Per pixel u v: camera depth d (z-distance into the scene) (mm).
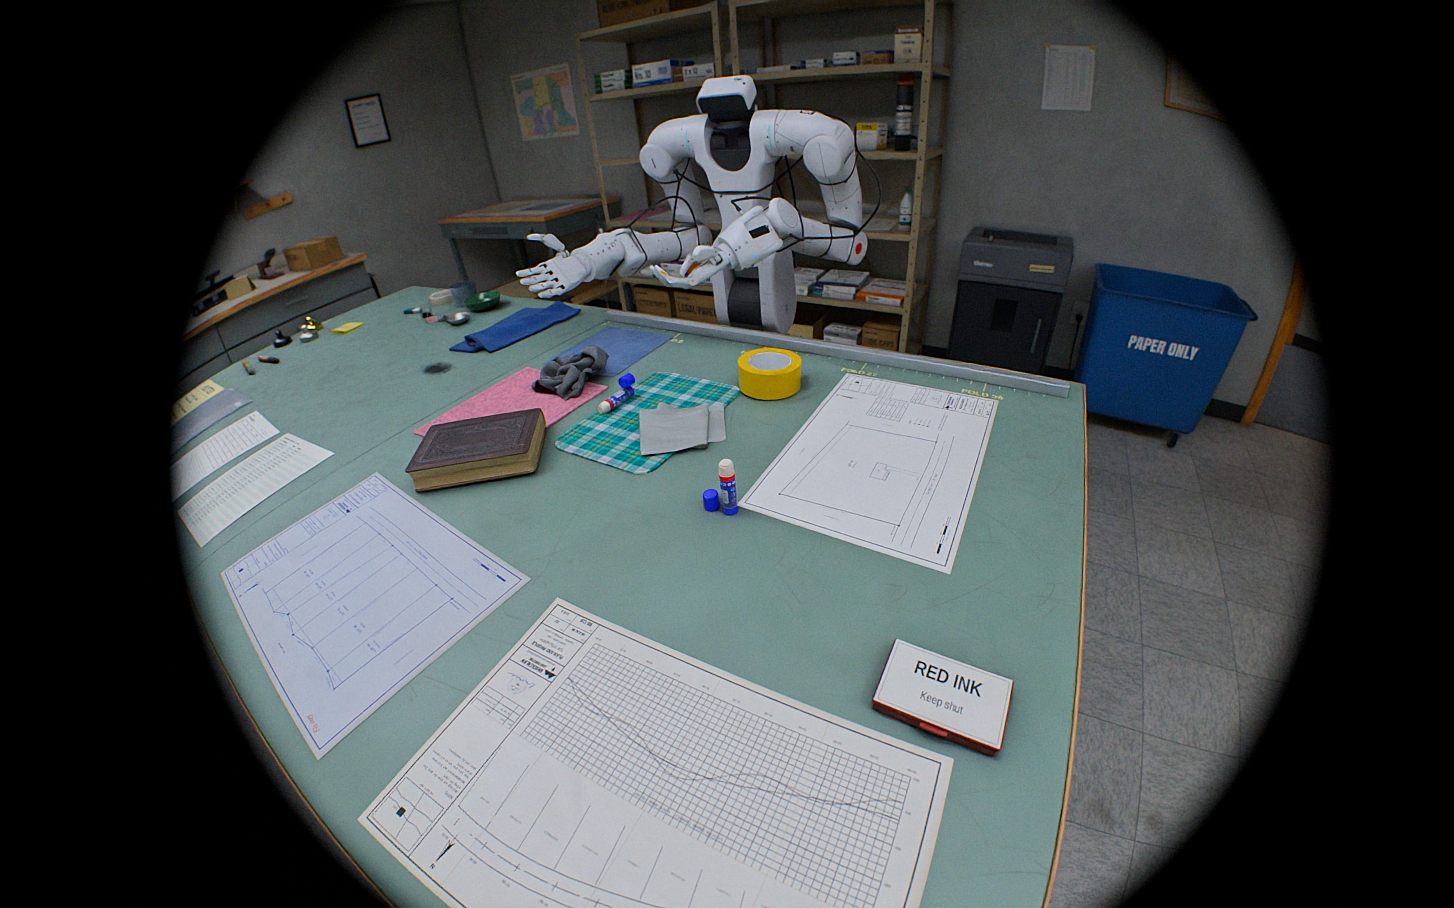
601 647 508
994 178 2334
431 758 413
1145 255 2176
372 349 1281
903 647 470
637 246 1278
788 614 530
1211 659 1319
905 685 439
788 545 611
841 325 2877
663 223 2857
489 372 1086
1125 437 2268
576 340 1204
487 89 3446
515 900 322
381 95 2932
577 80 3084
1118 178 2069
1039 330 2254
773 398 903
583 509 689
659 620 532
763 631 514
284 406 1038
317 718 438
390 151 3126
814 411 867
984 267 2228
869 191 2657
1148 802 1037
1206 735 1138
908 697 429
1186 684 1271
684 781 397
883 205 2663
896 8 2113
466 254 3871
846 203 1200
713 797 386
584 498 708
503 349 1192
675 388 960
